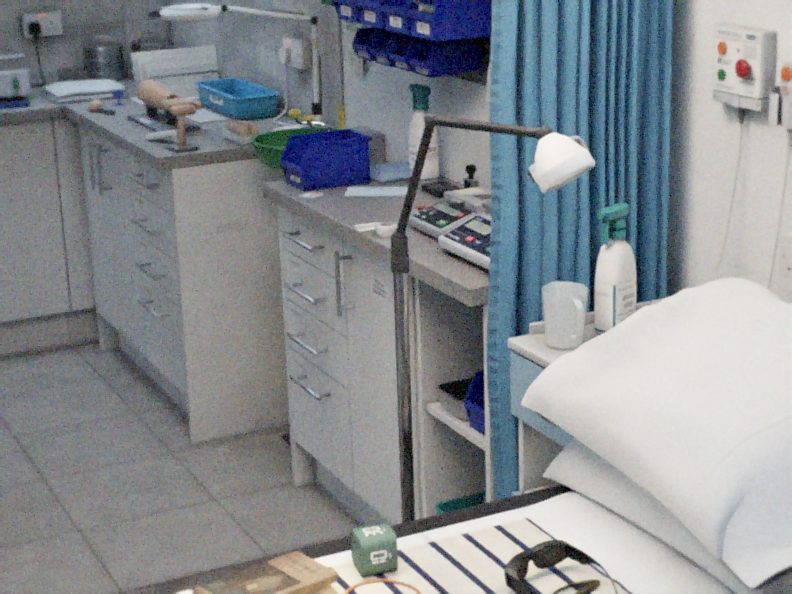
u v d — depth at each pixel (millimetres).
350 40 4563
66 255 5571
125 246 5120
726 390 2204
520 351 3005
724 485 2070
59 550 4092
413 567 2286
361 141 4090
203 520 4246
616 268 2982
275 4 5076
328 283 3966
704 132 3118
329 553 2341
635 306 3045
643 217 3169
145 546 4101
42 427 4947
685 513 2111
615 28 2993
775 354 2248
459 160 4097
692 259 3224
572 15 2952
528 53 2963
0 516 4308
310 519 4233
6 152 5381
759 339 2293
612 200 3095
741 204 3047
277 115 5095
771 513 2049
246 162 4620
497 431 3197
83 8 5949
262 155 4377
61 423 4977
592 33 3012
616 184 3112
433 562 2300
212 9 4637
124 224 5088
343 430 4032
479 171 4006
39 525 4244
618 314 3007
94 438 4845
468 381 3630
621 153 3083
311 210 3884
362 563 2244
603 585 2204
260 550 4060
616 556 2300
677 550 2287
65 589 3880
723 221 3108
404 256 2600
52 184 5483
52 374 5432
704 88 3096
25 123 5386
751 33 2883
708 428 2139
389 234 3579
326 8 4706
